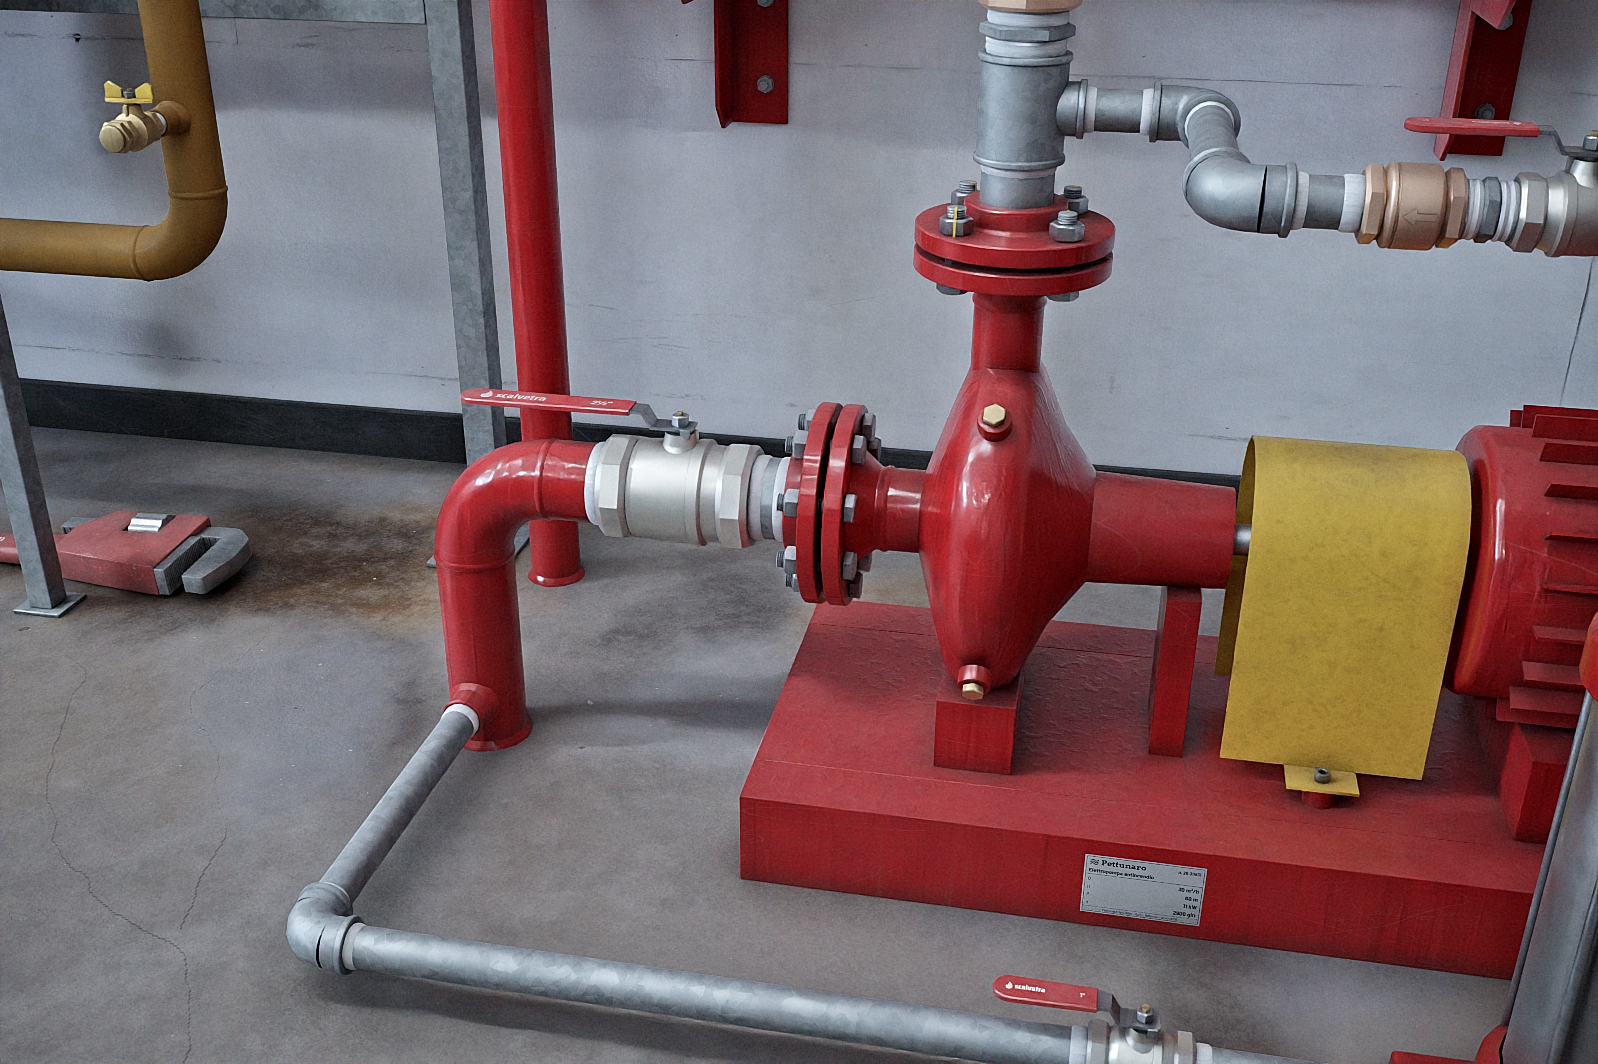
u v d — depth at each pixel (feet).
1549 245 3.166
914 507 4.625
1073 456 4.503
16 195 7.374
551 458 4.838
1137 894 4.419
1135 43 6.111
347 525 6.862
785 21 6.320
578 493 4.811
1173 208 6.347
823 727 4.881
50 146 7.231
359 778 5.141
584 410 4.775
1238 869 4.321
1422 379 6.437
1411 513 4.248
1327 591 4.331
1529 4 5.766
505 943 4.424
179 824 4.913
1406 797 4.559
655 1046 4.074
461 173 6.032
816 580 4.630
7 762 5.216
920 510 4.600
